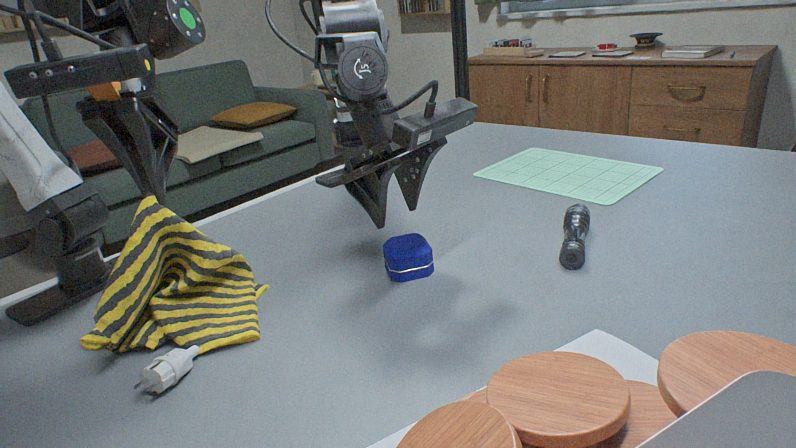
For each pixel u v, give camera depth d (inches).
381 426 18.47
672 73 84.35
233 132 118.34
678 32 96.19
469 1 123.04
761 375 10.00
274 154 121.33
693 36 94.81
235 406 20.15
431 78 139.21
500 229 32.22
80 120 108.69
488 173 41.63
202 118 127.37
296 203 40.05
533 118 104.38
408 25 137.88
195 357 23.30
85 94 109.29
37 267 104.44
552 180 38.77
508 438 12.76
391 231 33.57
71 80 19.09
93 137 110.35
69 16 21.87
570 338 21.89
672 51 85.43
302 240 33.68
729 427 9.39
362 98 23.71
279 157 121.57
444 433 14.03
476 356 21.43
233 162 111.76
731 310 22.53
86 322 27.01
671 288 24.51
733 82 79.13
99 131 21.46
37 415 20.82
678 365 12.33
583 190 36.38
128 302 22.51
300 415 19.36
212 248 24.95
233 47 154.95
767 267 25.33
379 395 19.91
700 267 25.93
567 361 15.76
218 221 38.24
